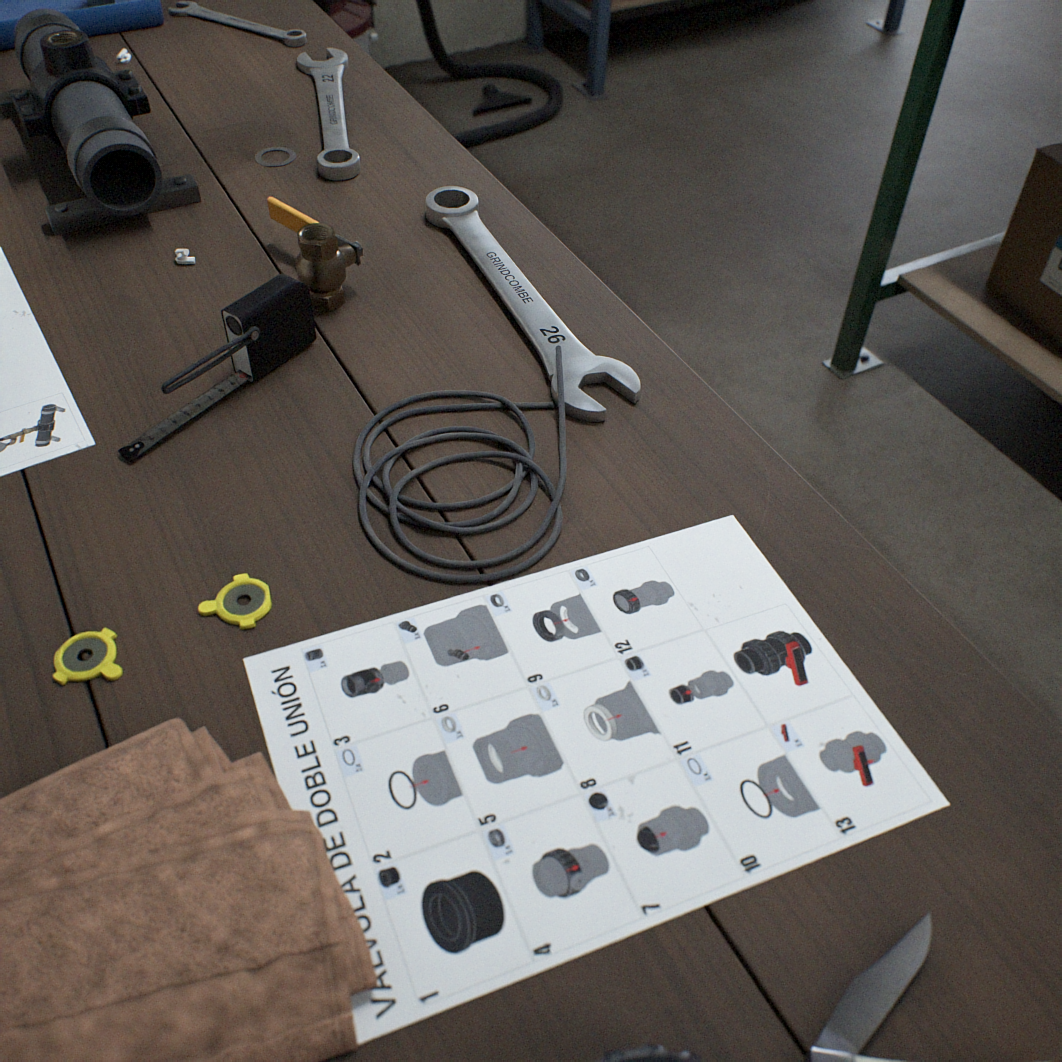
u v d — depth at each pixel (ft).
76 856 1.517
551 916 1.549
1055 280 5.964
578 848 1.624
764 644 1.901
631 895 1.573
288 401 2.342
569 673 1.849
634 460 2.232
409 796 1.679
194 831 1.548
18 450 2.214
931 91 5.629
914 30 11.013
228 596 1.944
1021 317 6.237
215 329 2.520
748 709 1.805
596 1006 1.464
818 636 1.916
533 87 9.866
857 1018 1.437
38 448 2.220
